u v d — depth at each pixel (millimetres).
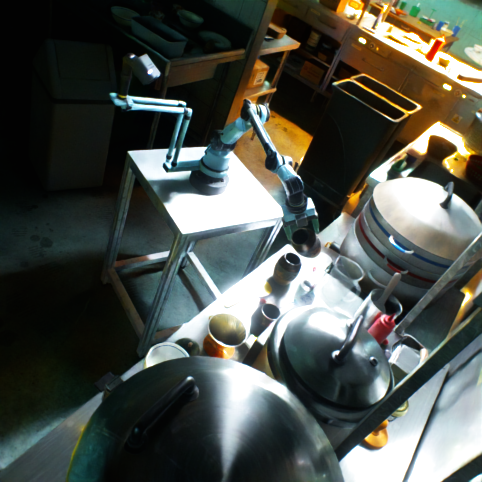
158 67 2532
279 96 4969
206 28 3119
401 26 6228
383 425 1269
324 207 3643
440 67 4317
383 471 1252
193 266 2549
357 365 1092
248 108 1498
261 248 2049
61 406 1900
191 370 836
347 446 981
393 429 1359
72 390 1962
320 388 1058
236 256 2899
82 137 2628
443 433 1254
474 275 2292
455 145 2853
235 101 3261
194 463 714
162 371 827
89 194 2884
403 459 1298
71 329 2167
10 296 2192
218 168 1822
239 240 3021
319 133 3354
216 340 1278
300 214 1409
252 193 1978
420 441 1380
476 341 1592
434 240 1697
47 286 2297
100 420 736
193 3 3104
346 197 3413
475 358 1467
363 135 3157
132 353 2176
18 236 2467
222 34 3067
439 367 783
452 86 4200
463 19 6877
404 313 1919
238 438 766
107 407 756
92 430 723
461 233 1720
